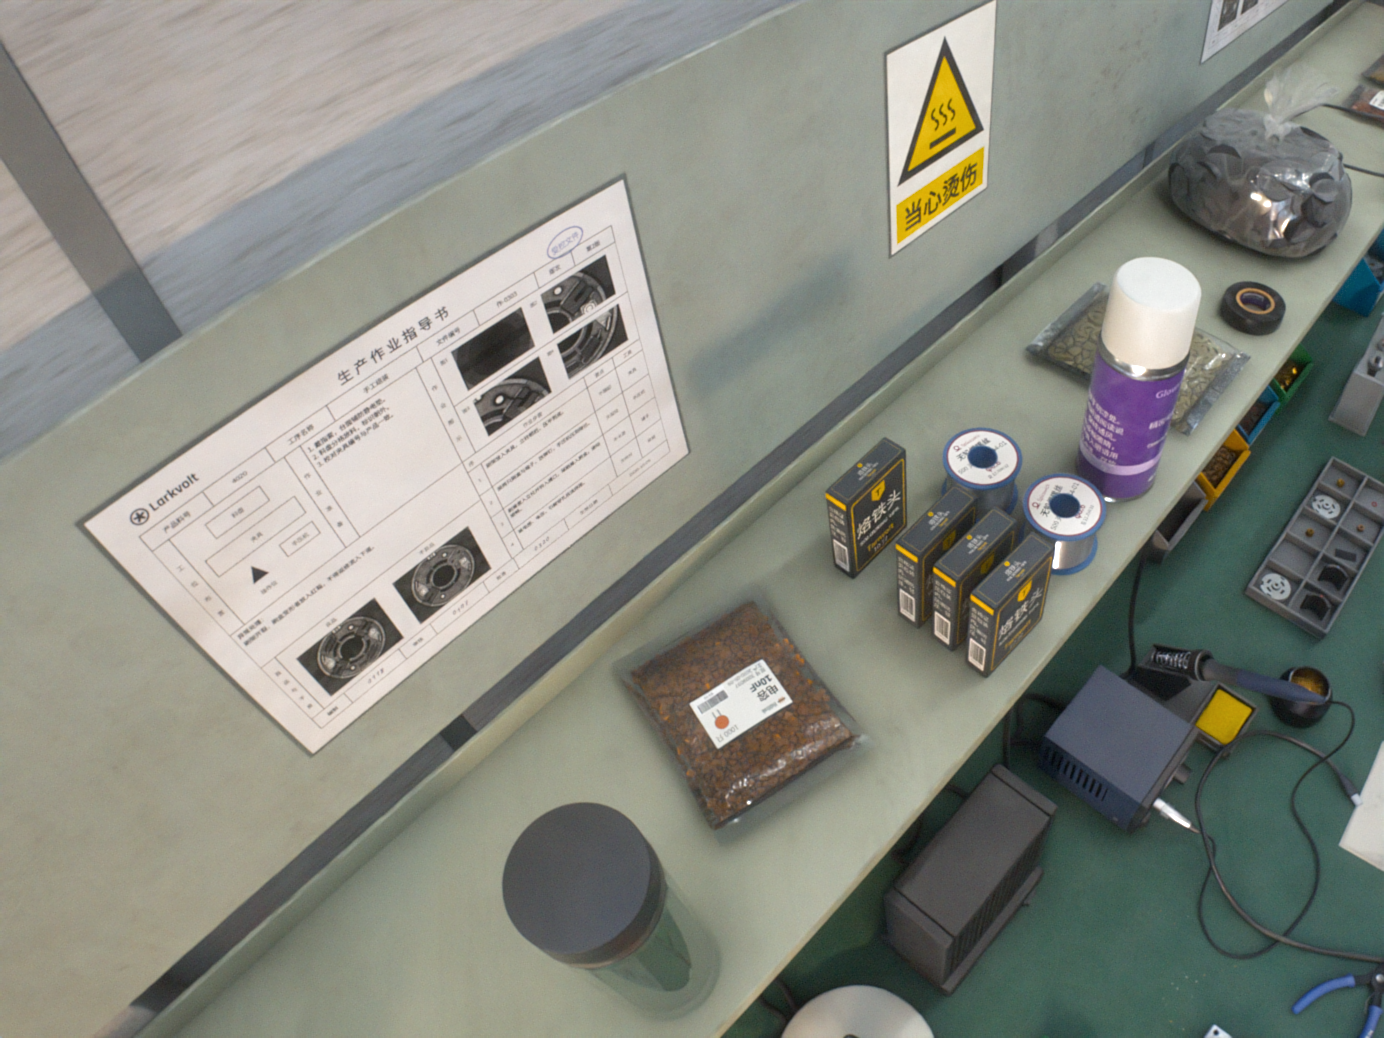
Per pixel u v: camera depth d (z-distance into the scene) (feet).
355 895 1.786
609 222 1.570
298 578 1.387
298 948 1.702
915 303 2.525
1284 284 3.054
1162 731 3.169
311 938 1.718
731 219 1.811
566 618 2.000
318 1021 1.608
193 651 1.279
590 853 1.290
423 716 1.774
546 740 2.038
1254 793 3.299
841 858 1.866
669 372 1.886
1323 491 4.200
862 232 2.175
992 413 2.679
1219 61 3.406
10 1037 1.238
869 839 1.892
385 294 1.295
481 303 1.440
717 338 1.956
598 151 1.480
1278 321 2.861
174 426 1.113
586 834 1.308
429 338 1.391
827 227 2.063
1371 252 5.271
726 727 1.971
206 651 1.296
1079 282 3.062
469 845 1.871
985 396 2.724
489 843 1.876
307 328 1.217
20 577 1.009
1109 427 2.278
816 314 2.194
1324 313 5.052
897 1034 2.736
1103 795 3.158
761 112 1.727
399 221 1.257
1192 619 3.799
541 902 1.240
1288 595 3.827
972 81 2.209
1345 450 4.387
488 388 1.534
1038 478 2.520
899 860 3.146
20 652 1.044
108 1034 1.434
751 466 2.290
